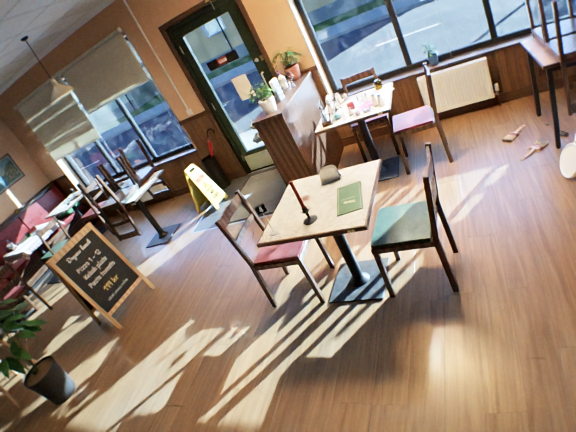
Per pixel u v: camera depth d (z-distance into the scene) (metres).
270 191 4.659
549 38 2.684
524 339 1.870
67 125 5.723
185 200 5.746
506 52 3.620
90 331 3.890
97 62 4.890
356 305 2.611
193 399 2.547
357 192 2.299
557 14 2.259
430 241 2.143
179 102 5.009
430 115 3.359
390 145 4.266
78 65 4.994
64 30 4.595
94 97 5.258
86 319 4.142
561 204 2.461
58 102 5.487
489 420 1.639
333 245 3.267
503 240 2.466
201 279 3.756
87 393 3.073
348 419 1.970
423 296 2.413
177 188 5.978
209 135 5.211
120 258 3.835
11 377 3.838
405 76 4.060
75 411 2.943
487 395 1.738
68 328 4.161
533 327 1.896
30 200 6.300
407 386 1.975
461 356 1.968
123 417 2.672
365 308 2.553
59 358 3.724
